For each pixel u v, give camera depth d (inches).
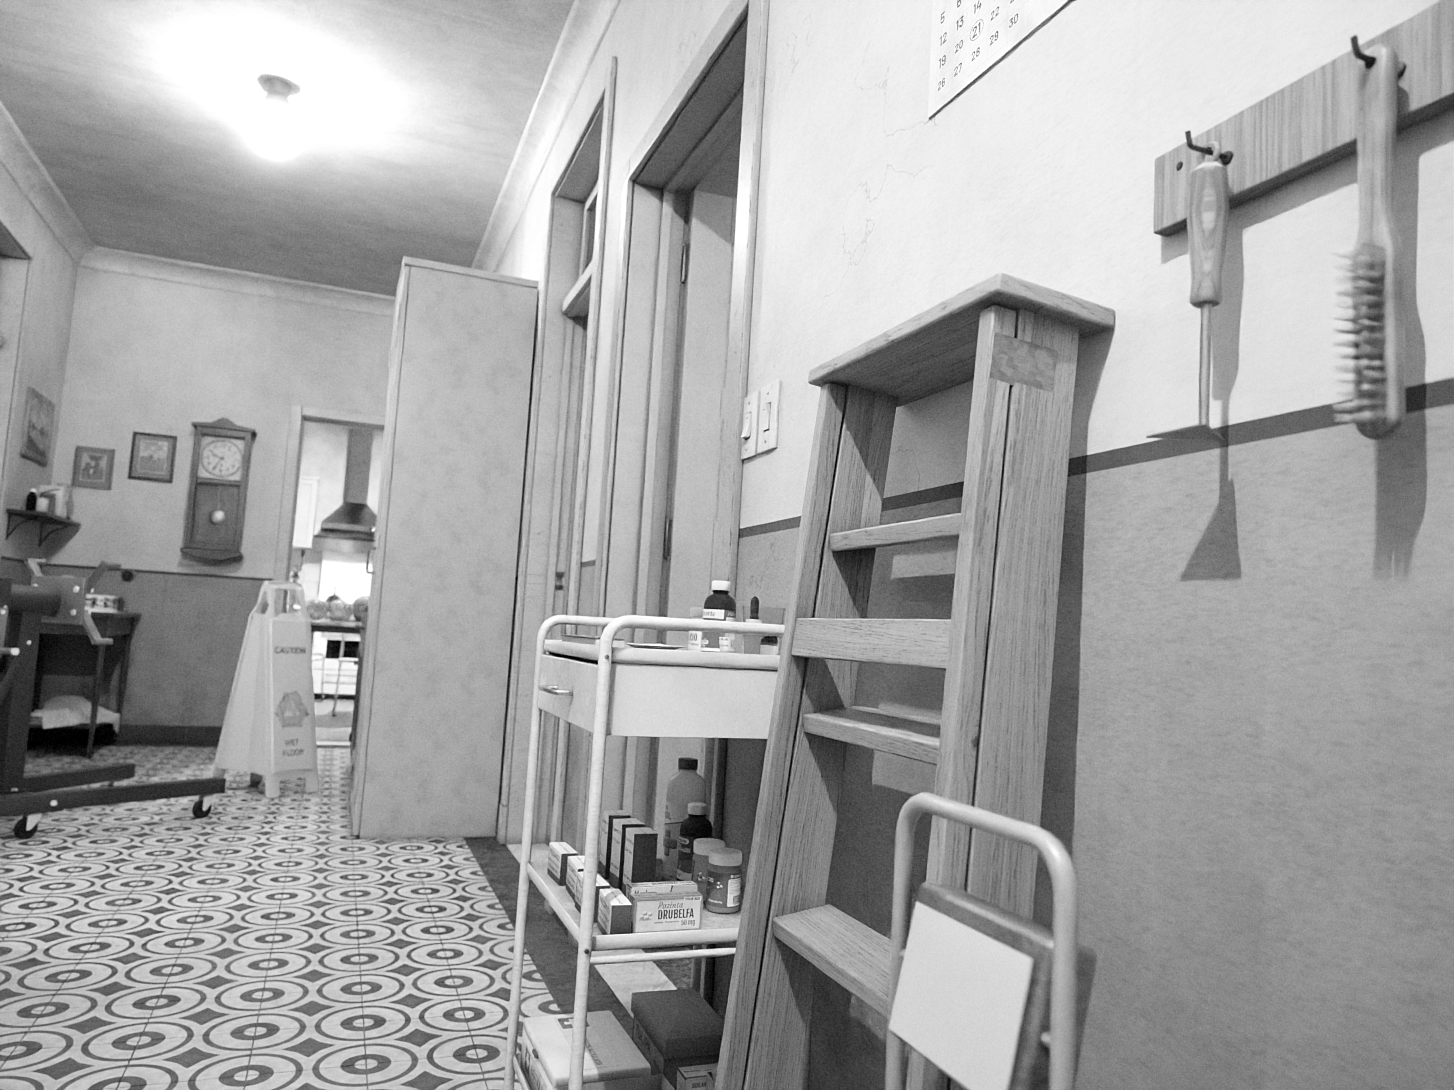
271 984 86.34
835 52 62.30
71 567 228.71
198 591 237.88
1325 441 28.56
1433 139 26.39
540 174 171.24
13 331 197.17
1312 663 28.34
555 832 113.49
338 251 225.10
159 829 143.05
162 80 155.95
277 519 245.17
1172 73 35.38
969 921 26.50
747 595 68.04
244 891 114.23
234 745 177.74
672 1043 55.92
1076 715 37.10
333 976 89.11
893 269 53.00
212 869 122.98
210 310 242.60
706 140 96.83
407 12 134.75
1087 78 39.65
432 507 151.17
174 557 236.47
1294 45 30.70
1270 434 30.30
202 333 241.64
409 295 151.87
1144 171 36.25
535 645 149.88
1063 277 39.97
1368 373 25.01
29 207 196.60
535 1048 56.90
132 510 233.89
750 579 67.79
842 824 52.94
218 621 239.04
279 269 239.26
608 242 117.56
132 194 200.25
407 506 149.85
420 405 151.45
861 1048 49.21
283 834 144.49
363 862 130.85
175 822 148.26
